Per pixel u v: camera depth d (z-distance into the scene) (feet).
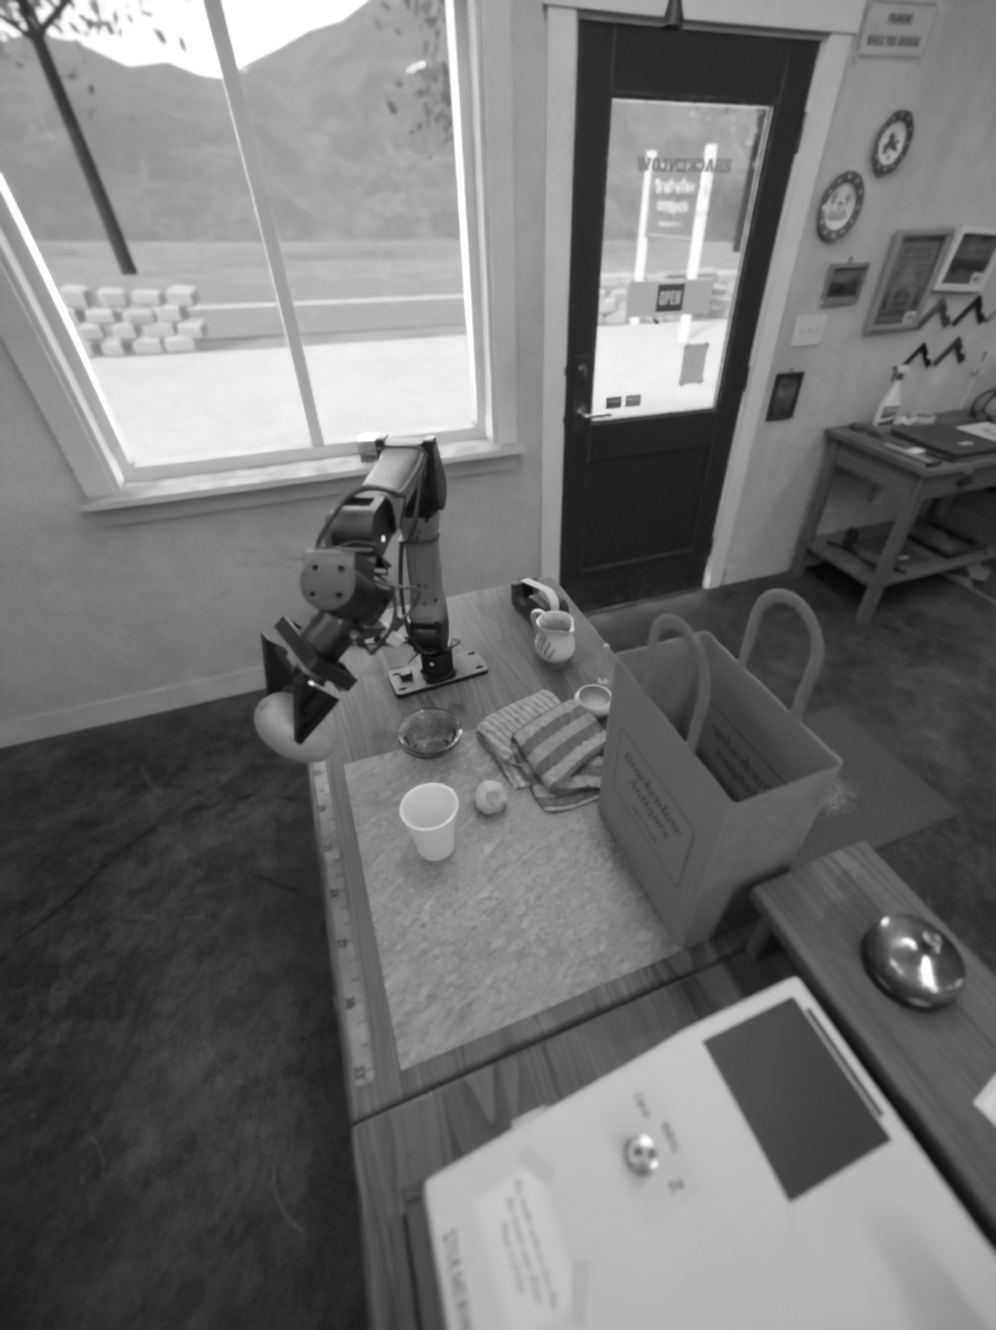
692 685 2.692
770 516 9.968
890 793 6.862
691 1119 1.469
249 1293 3.750
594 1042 2.161
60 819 6.483
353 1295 3.739
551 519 8.318
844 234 7.412
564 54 5.399
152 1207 4.052
